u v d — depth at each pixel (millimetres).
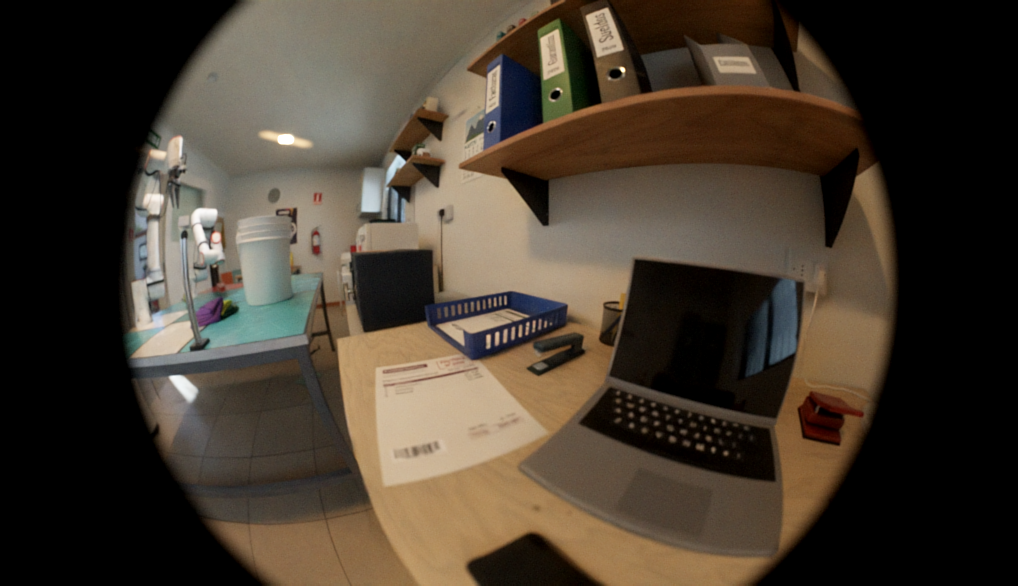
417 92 1450
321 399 437
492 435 252
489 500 155
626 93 239
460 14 653
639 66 261
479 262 1073
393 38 740
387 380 352
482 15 680
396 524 108
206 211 445
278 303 613
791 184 182
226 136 658
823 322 136
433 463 196
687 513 84
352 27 507
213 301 317
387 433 229
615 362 339
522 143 428
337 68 822
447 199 1268
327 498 424
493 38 802
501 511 142
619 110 257
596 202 601
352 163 2814
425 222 1557
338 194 2941
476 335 445
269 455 449
